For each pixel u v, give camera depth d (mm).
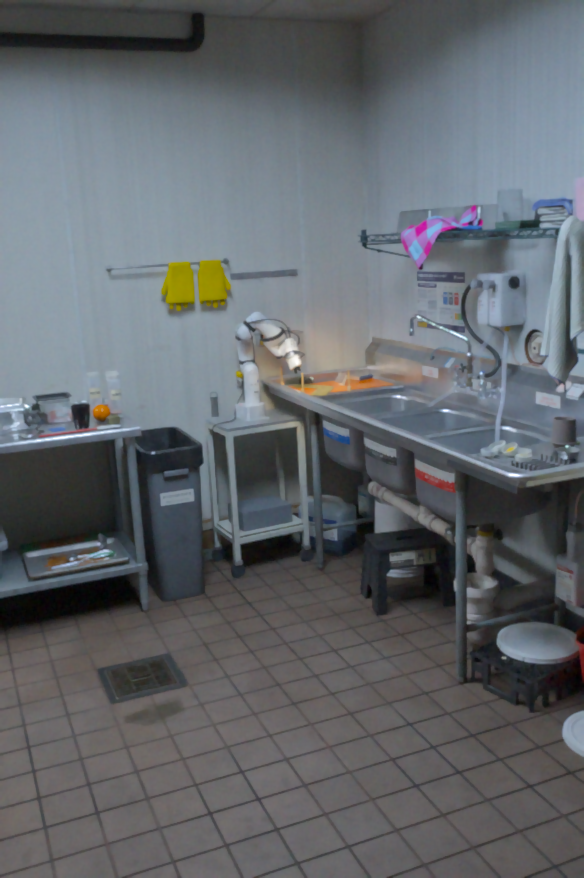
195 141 4327
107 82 4116
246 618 3980
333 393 4384
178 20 4181
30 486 4362
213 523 4651
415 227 3631
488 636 3518
